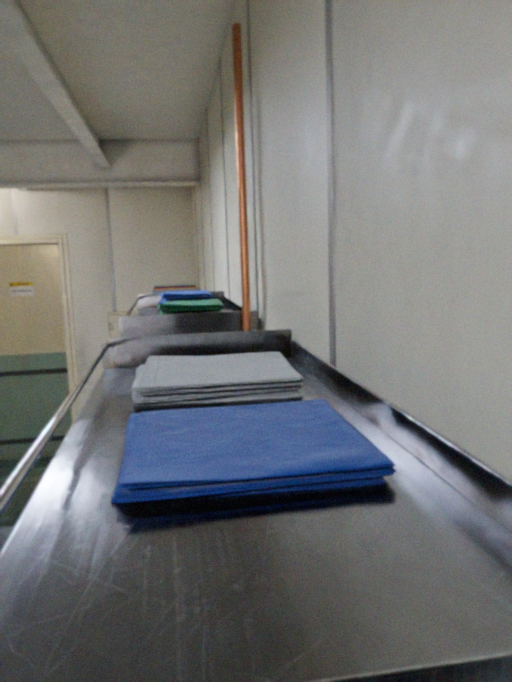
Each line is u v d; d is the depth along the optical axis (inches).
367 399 22.75
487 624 10.18
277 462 16.81
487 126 13.89
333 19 25.26
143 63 71.22
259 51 43.47
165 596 11.34
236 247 64.21
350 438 18.60
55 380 203.33
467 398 15.55
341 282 26.23
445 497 15.43
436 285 16.98
